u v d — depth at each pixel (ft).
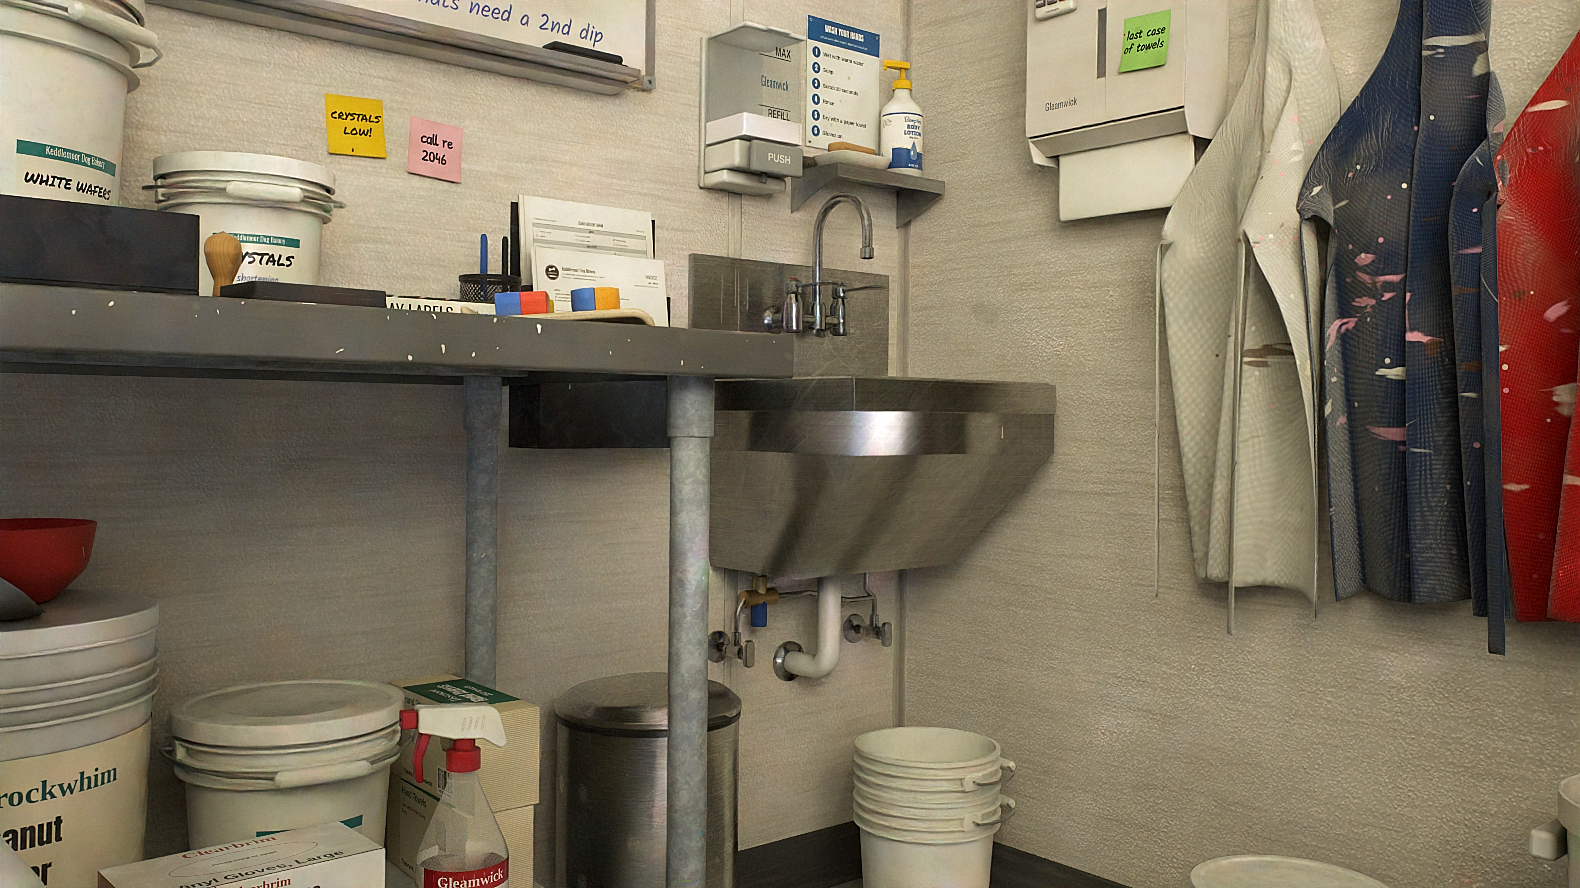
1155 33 5.817
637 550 6.372
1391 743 5.365
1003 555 6.970
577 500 6.146
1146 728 6.277
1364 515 5.330
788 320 6.681
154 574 4.941
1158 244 6.227
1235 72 5.914
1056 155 6.538
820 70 7.088
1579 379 4.498
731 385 6.257
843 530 6.023
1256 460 5.457
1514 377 4.836
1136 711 6.321
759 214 6.839
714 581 6.684
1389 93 5.129
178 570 4.996
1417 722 5.284
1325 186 5.313
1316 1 5.617
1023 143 6.865
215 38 5.053
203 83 5.027
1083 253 6.566
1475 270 4.710
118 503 4.855
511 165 5.893
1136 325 6.322
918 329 7.459
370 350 3.350
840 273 7.157
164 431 4.956
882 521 6.143
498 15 5.792
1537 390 4.815
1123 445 6.380
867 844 6.491
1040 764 6.776
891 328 7.490
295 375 5.205
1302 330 5.193
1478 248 4.695
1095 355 6.509
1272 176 5.287
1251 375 5.453
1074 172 6.382
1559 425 4.781
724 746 5.663
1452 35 4.955
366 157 5.453
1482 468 4.790
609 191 6.234
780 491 6.056
